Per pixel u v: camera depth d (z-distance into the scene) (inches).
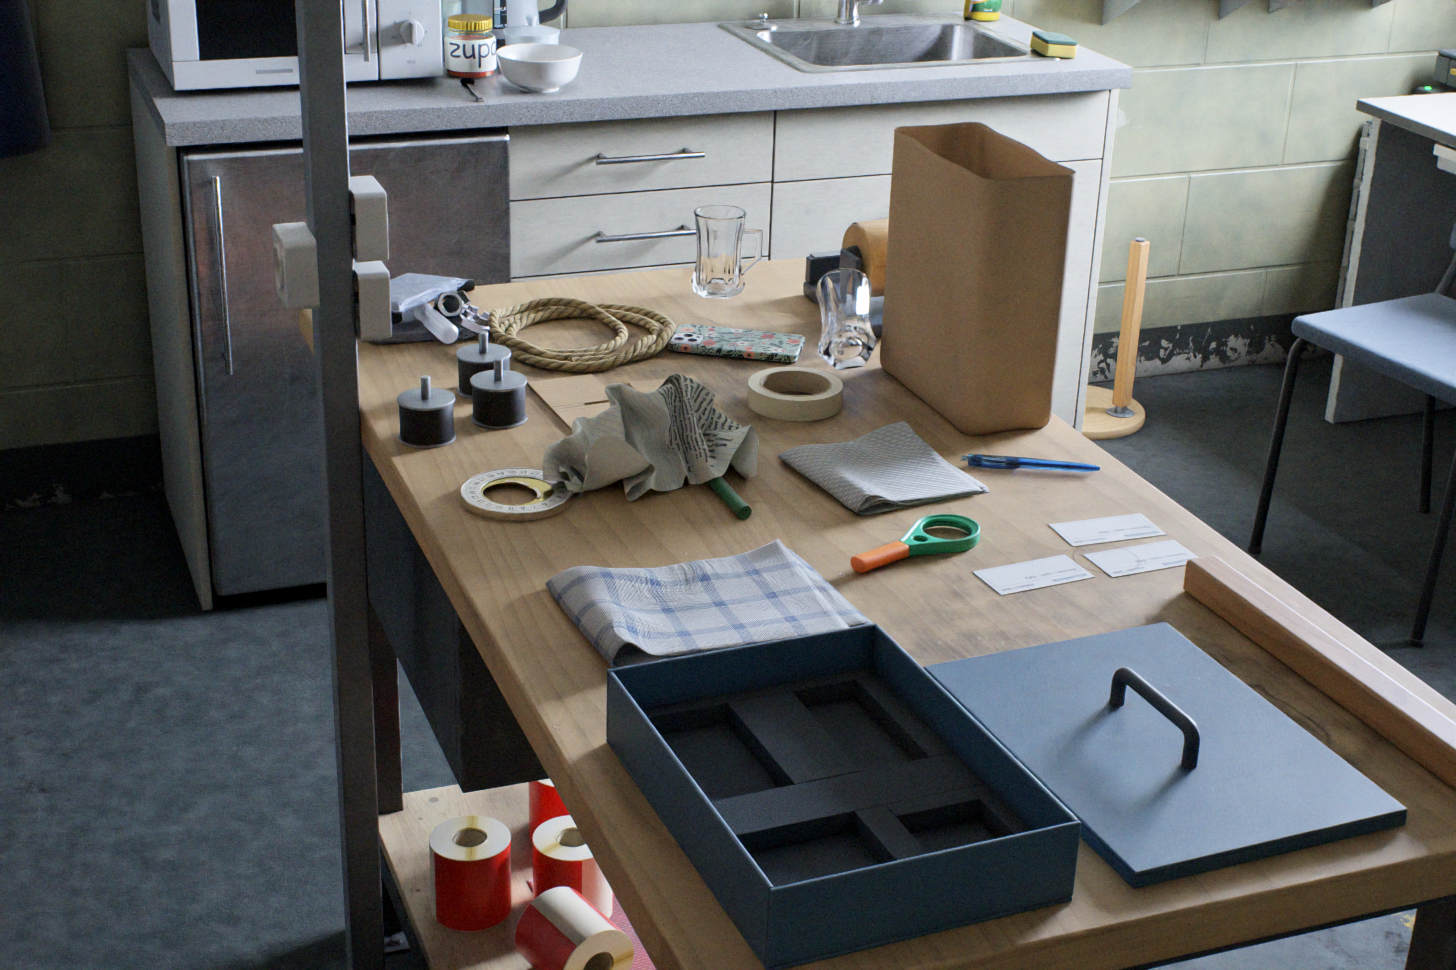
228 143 134.93
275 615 145.82
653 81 145.13
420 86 141.61
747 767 61.15
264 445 141.30
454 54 143.20
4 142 145.42
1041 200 82.94
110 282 156.59
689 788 56.32
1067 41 155.52
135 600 147.29
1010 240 83.20
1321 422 185.92
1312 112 189.86
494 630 69.26
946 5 172.43
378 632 104.48
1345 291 181.64
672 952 53.48
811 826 57.48
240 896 114.99
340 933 112.15
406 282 96.64
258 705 134.27
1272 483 157.83
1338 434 183.38
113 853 118.44
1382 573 157.48
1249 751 62.40
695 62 151.22
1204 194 189.14
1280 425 156.04
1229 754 62.20
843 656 64.98
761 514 78.49
